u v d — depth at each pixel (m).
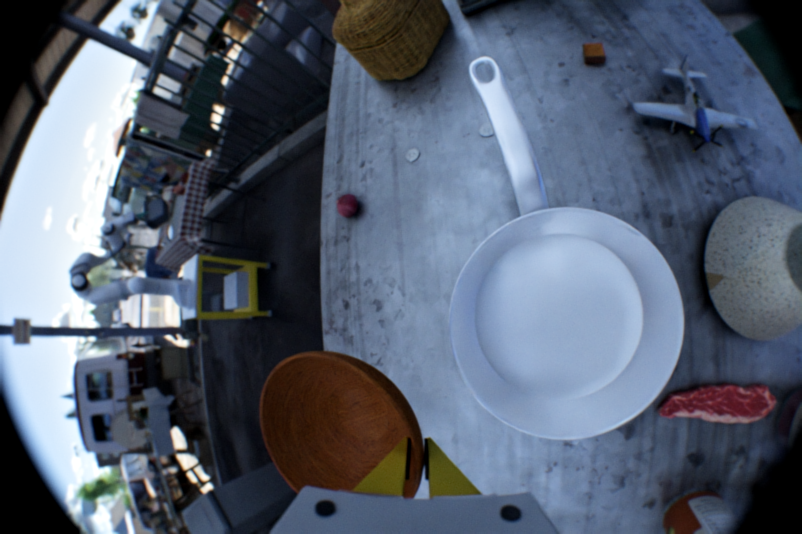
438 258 0.324
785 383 0.095
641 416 0.178
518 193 0.199
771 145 0.122
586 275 0.229
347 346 0.381
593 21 0.241
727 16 0.470
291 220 1.822
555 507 0.197
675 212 0.189
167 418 2.113
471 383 0.210
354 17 0.287
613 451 0.184
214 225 2.829
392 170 0.383
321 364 0.157
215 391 2.366
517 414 0.197
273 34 1.440
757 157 0.134
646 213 0.206
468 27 0.349
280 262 1.824
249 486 1.302
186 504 1.891
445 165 0.337
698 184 0.175
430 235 0.334
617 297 0.210
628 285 0.205
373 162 0.406
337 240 0.422
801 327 0.094
